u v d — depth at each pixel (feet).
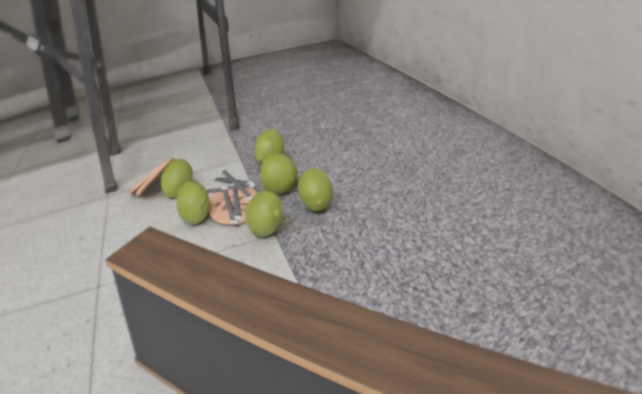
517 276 2.141
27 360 1.900
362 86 4.691
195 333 1.509
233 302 1.449
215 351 1.478
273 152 3.226
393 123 3.819
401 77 4.851
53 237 2.784
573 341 1.767
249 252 2.501
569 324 1.846
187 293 1.499
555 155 3.101
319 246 2.495
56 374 1.832
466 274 2.196
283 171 2.880
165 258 1.672
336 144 3.565
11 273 2.478
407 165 3.181
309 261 2.394
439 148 3.362
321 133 3.768
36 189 3.416
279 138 3.270
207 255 1.669
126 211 2.986
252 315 1.394
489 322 1.922
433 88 4.486
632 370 1.594
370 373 1.179
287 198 2.947
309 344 1.281
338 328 1.323
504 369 1.137
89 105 2.993
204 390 1.613
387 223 2.621
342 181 3.071
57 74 4.107
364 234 2.552
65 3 5.151
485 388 1.098
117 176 3.456
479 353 1.192
